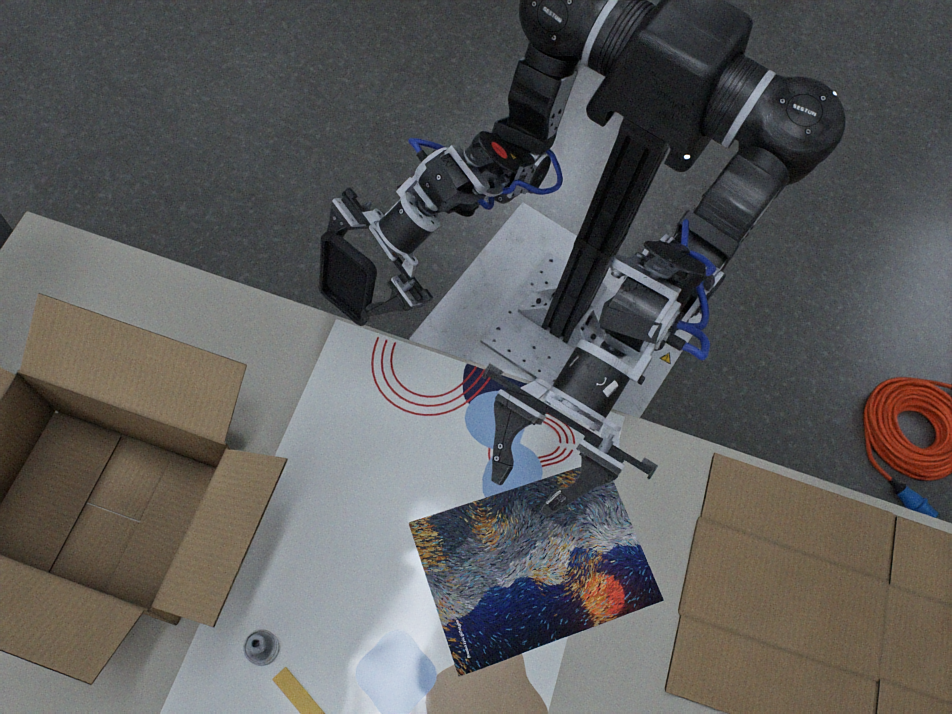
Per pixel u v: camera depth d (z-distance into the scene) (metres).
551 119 1.075
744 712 1.048
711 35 0.905
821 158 0.912
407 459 1.151
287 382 1.182
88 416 1.093
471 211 1.057
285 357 1.197
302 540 1.091
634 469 1.178
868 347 2.212
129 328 0.983
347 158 2.303
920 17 2.776
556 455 1.175
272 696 1.010
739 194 0.907
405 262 1.000
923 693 1.079
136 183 2.205
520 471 1.160
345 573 1.079
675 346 0.719
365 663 1.036
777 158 0.911
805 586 1.123
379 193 2.265
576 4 0.944
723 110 0.928
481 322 1.598
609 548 1.126
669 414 2.074
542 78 1.029
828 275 2.297
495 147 1.002
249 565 1.072
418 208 0.994
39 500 1.073
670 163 1.017
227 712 0.998
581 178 2.352
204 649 1.024
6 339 1.168
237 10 2.492
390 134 2.352
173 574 0.921
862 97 2.593
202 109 2.326
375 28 2.514
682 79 0.908
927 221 2.411
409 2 2.572
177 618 1.018
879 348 2.215
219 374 0.980
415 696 1.026
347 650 1.040
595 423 0.742
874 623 1.111
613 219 1.228
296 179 2.258
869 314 2.257
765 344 2.185
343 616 1.057
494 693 1.036
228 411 0.985
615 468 0.699
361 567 1.084
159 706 0.993
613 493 1.159
